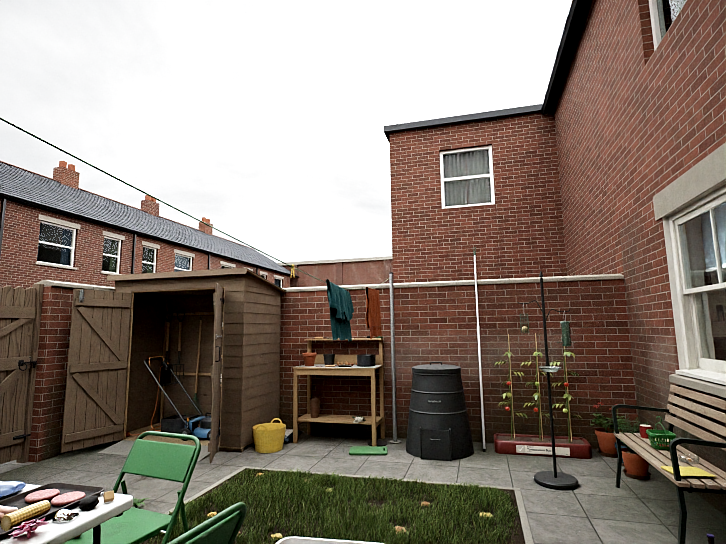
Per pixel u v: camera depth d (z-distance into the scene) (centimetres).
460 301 507.1
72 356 454.2
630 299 448.2
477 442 481.8
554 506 307.9
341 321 300.8
